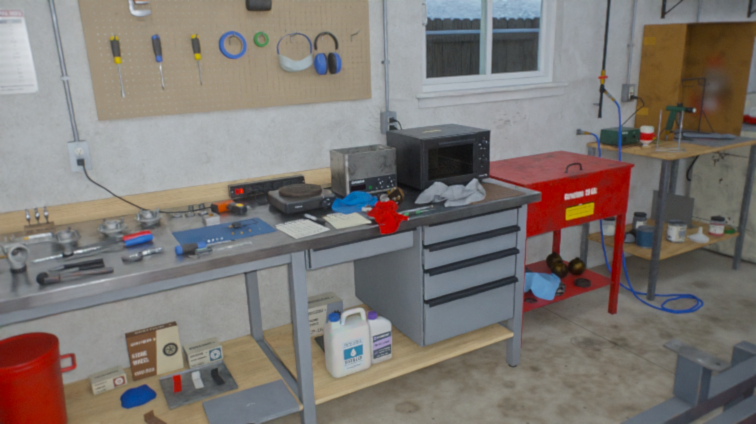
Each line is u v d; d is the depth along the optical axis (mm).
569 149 3680
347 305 3118
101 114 2287
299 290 2145
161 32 2324
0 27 2076
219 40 2412
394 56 2900
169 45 2350
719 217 3810
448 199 2452
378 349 2538
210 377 2482
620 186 3100
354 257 2231
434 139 2577
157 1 2290
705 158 4177
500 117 3335
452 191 2517
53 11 2122
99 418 2232
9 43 2100
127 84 2308
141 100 2347
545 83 3425
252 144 2645
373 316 2494
